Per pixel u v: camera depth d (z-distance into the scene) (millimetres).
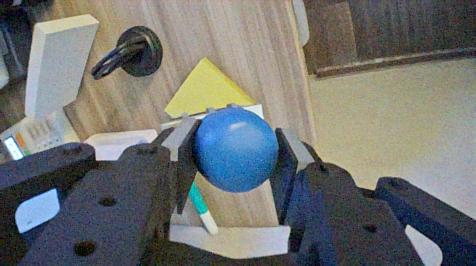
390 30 781
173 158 69
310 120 244
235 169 76
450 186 277
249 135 76
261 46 223
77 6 251
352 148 440
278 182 84
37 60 208
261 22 212
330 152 452
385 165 367
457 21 677
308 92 233
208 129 77
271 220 324
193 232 369
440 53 742
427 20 717
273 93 242
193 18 227
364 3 767
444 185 283
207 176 78
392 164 363
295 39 212
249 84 244
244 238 331
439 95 503
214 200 334
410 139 401
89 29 245
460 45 710
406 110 494
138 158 56
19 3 209
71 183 51
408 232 248
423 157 348
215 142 75
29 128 338
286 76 230
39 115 259
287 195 71
